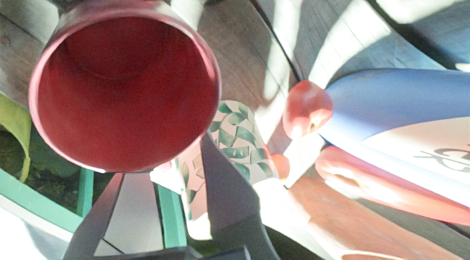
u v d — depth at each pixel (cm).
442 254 21.2
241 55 19.0
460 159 14.1
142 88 18.1
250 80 20.0
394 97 15.8
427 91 15.4
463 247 31.7
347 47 17.2
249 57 19.0
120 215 10.9
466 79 15.4
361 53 17.4
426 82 15.7
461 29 16.3
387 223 22.7
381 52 17.3
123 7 8.8
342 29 16.3
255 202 6.0
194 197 15.6
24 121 103.4
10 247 30.1
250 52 18.8
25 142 97.4
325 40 17.0
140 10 8.5
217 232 6.3
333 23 16.1
